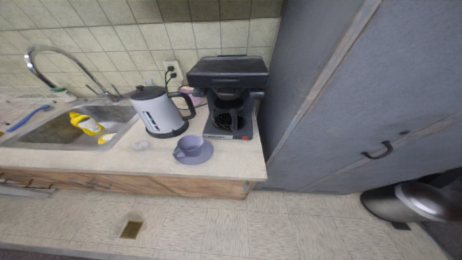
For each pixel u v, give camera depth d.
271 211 1.029
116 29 0.549
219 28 0.524
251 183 0.575
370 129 0.380
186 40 0.566
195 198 1.126
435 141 0.407
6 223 1.036
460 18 0.180
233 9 0.475
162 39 0.569
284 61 0.445
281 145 0.485
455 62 0.224
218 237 0.920
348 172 0.659
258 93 0.342
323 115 0.346
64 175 0.678
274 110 0.534
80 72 0.728
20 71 0.748
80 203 1.131
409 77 0.250
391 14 0.181
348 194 1.032
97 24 0.539
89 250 0.893
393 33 0.197
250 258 0.834
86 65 0.692
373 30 0.196
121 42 0.590
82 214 1.065
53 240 0.943
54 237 0.956
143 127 0.607
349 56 0.227
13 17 0.537
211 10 0.481
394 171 0.613
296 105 0.350
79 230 0.982
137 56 0.636
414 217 0.789
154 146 0.512
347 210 1.015
